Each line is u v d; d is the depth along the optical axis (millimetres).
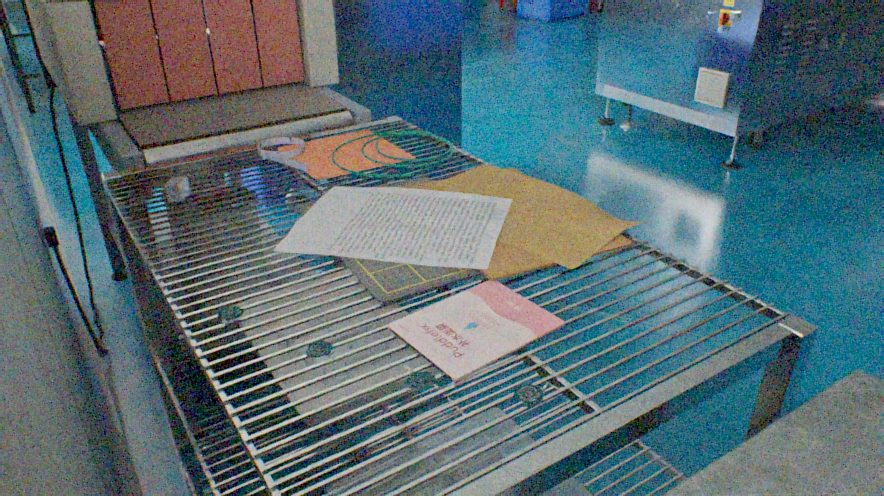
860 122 3719
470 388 1787
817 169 3119
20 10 7488
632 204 2800
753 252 2427
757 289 2207
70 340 1325
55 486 332
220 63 1400
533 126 3716
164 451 1599
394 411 597
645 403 603
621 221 954
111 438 1621
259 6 1397
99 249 2499
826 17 3043
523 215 935
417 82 2365
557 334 1998
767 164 3181
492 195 996
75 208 2031
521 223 911
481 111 3972
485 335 690
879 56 3444
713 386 646
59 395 555
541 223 913
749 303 764
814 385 1784
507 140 3517
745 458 564
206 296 1659
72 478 435
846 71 3326
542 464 541
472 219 918
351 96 2247
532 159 3270
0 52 5556
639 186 2966
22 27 6559
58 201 2887
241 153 1192
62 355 818
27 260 720
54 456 371
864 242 2486
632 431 594
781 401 735
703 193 2892
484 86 4464
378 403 609
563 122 3773
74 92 1259
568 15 6759
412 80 2351
